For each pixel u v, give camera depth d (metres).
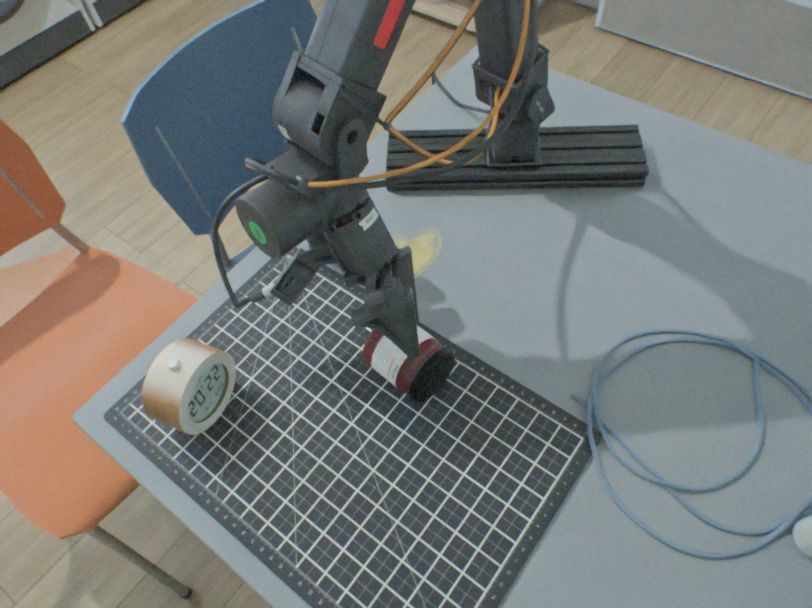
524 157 0.784
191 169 0.976
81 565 1.301
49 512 0.888
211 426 0.647
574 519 0.574
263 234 0.524
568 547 0.560
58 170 1.994
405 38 2.270
